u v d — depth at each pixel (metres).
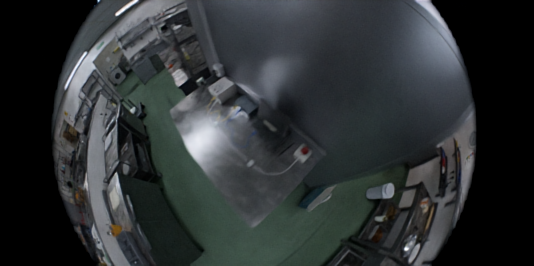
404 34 0.100
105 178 0.643
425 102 0.140
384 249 0.501
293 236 1.255
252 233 1.293
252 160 0.802
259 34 0.453
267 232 1.296
